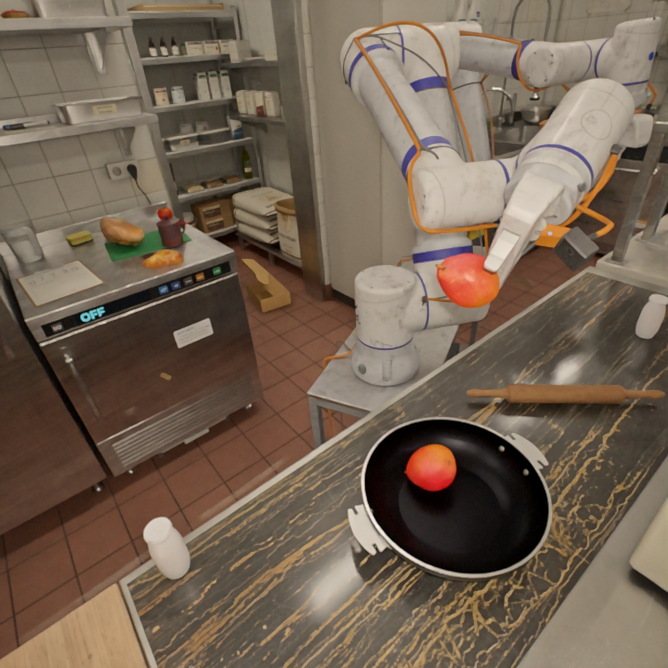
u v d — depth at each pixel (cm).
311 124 245.8
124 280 149.0
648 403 83.5
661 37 280.9
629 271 131.1
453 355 194.1
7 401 136.1
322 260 292.0
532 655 51.1
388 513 66.4
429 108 101.2
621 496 67.3
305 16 218.4
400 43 98.1
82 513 174.7
